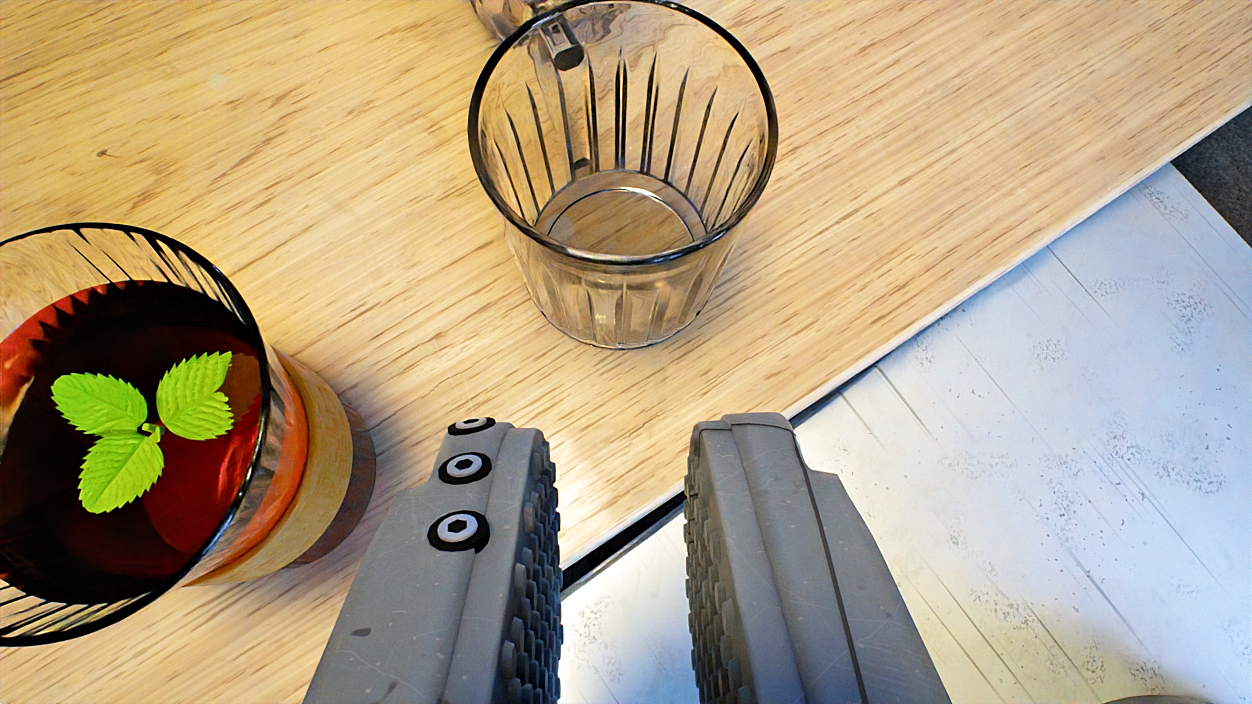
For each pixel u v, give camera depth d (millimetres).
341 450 201
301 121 277
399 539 62
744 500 67
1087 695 293
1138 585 306
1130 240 350
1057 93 295
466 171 274
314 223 266
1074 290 341
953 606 301
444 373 253
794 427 319
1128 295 342
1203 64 303
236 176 269
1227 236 353
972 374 328
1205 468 321
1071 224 280
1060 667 296
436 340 256
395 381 251
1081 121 292
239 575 183
